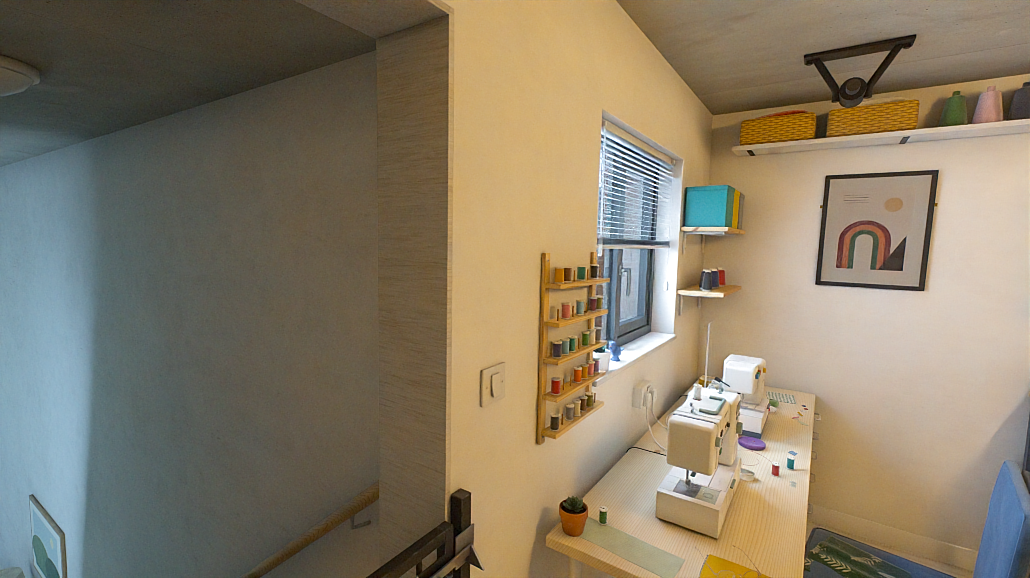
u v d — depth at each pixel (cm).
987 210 212.5
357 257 131.1
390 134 96.3
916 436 231.8
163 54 128.1
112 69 141.2
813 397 247.2
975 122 205.0
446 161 88.2
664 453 176.4
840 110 224.6
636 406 188.2
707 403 144.2
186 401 203.4
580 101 131.9
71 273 285.2
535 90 112.0
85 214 262.6
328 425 144.6
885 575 150.7
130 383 240.9
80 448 299.6
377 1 81.5
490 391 103.9
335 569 147.6
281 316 155.6
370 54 122.2
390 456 103.3
